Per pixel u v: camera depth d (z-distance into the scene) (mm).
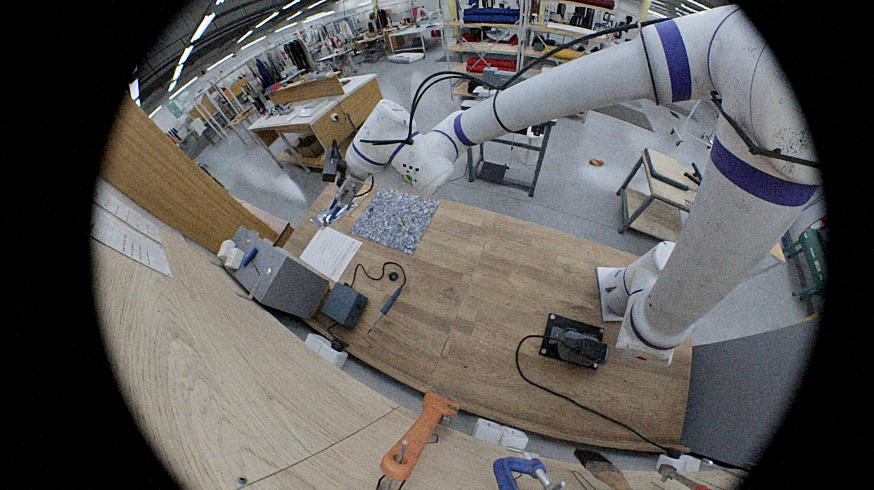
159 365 84
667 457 290
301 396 227
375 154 428
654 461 349
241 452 84
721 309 1288
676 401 471
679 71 134
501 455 289
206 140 5657
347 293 702
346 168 469
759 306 1173
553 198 2065
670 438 410
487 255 829
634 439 445
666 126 2809
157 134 363
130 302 96
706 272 177
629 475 233
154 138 356
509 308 725
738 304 1259
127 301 92
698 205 169
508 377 614
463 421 503
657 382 523
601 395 544
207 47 3797
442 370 642
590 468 205
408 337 701
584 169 2252
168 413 59
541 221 1942
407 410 372
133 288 114
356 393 342
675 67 134
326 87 1862
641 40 148
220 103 6051
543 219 1951
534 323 691
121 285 95
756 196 89
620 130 2674
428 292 776
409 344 689
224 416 104
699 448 338
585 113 2671
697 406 447
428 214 943
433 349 677
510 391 592
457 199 2142
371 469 155
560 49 238
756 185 86
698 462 237
